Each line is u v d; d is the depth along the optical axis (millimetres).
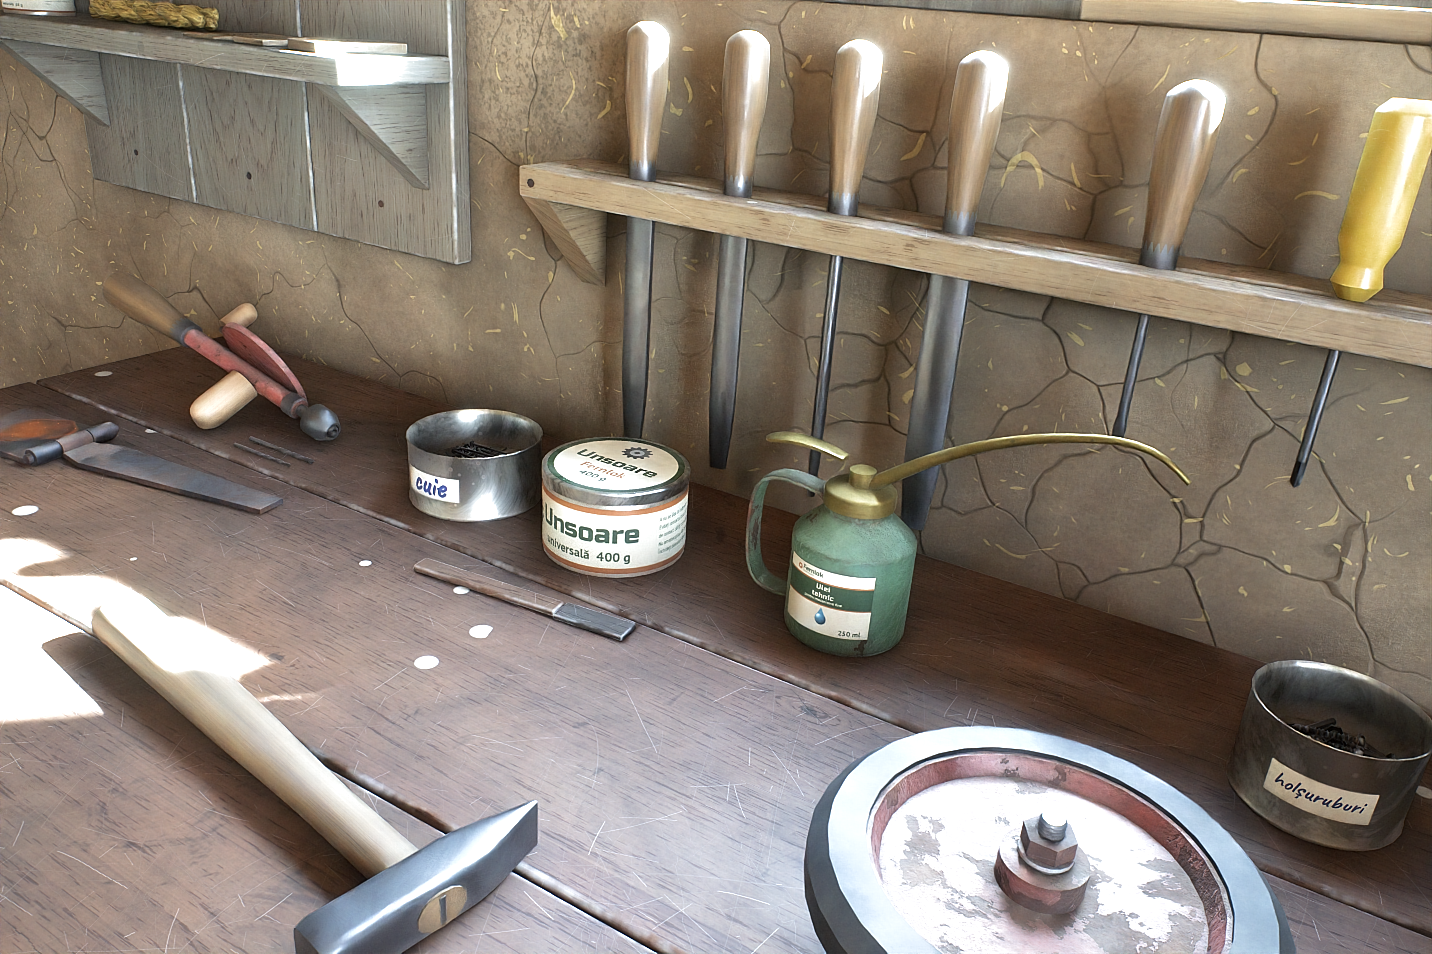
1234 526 692
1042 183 689
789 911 470
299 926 416
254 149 1037
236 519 767
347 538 752
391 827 474
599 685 613
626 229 867
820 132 756
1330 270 620
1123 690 644
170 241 1189
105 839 482
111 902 450
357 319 1068
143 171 1139
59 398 951
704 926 460
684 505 745
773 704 608
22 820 489
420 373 1045
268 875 469
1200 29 618
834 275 728
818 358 812
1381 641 667
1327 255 619
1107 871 403
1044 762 448
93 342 1337
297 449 885
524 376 975
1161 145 592
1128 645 691
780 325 821
